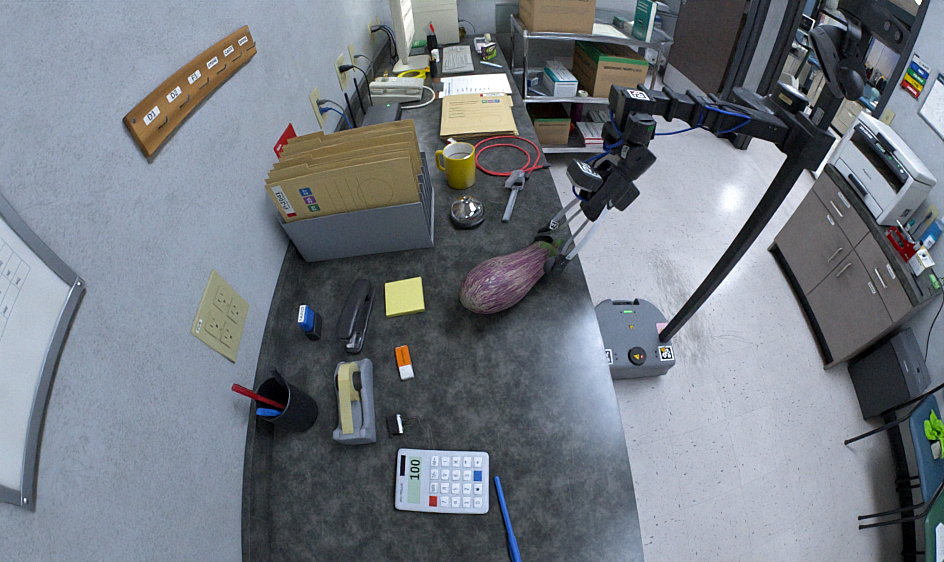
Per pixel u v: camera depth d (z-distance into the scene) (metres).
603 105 2.160
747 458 1.047
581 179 0.501
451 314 0.644
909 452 0.702
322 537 0.421
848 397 1.088
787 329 1.351
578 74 1.717
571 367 0.578
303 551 0.403
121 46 0.173
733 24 1.647
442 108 1.050
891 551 0.511
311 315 0.598
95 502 0.140
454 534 0.433
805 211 1.268
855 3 0.144
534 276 0.626
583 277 0.680
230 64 0.402
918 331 0.774
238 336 0.480
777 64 1.531
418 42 1.476
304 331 0.600
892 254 0.732
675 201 1.863
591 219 0.576
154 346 0.293
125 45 0.179
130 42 0.185
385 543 0.422
